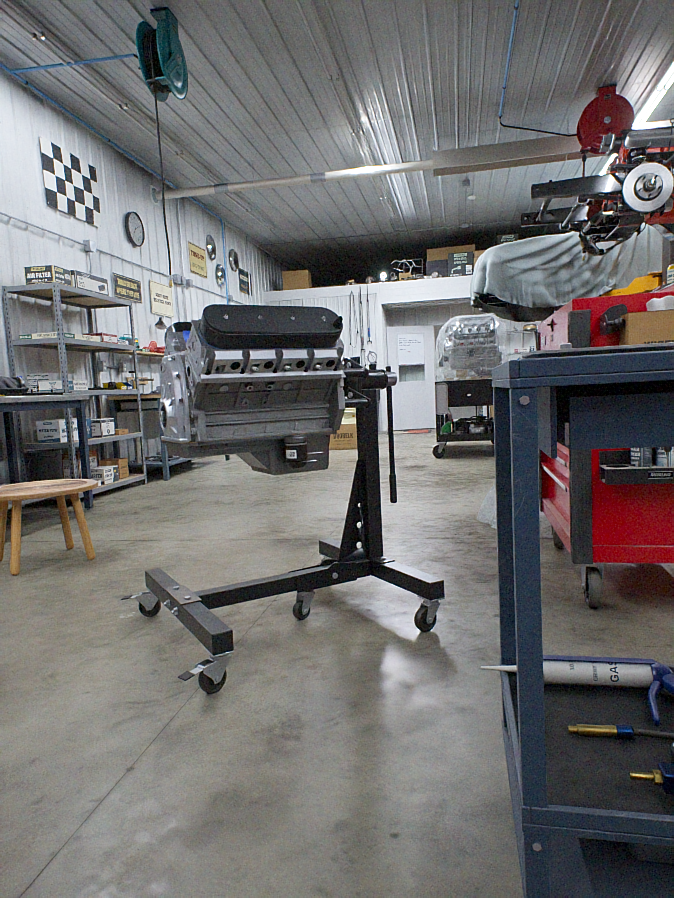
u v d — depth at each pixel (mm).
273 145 7389
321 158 7908
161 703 1847
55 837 1315
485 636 2210
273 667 2044
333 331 2094
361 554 2581
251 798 1397
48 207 6023
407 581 2352
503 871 1162
